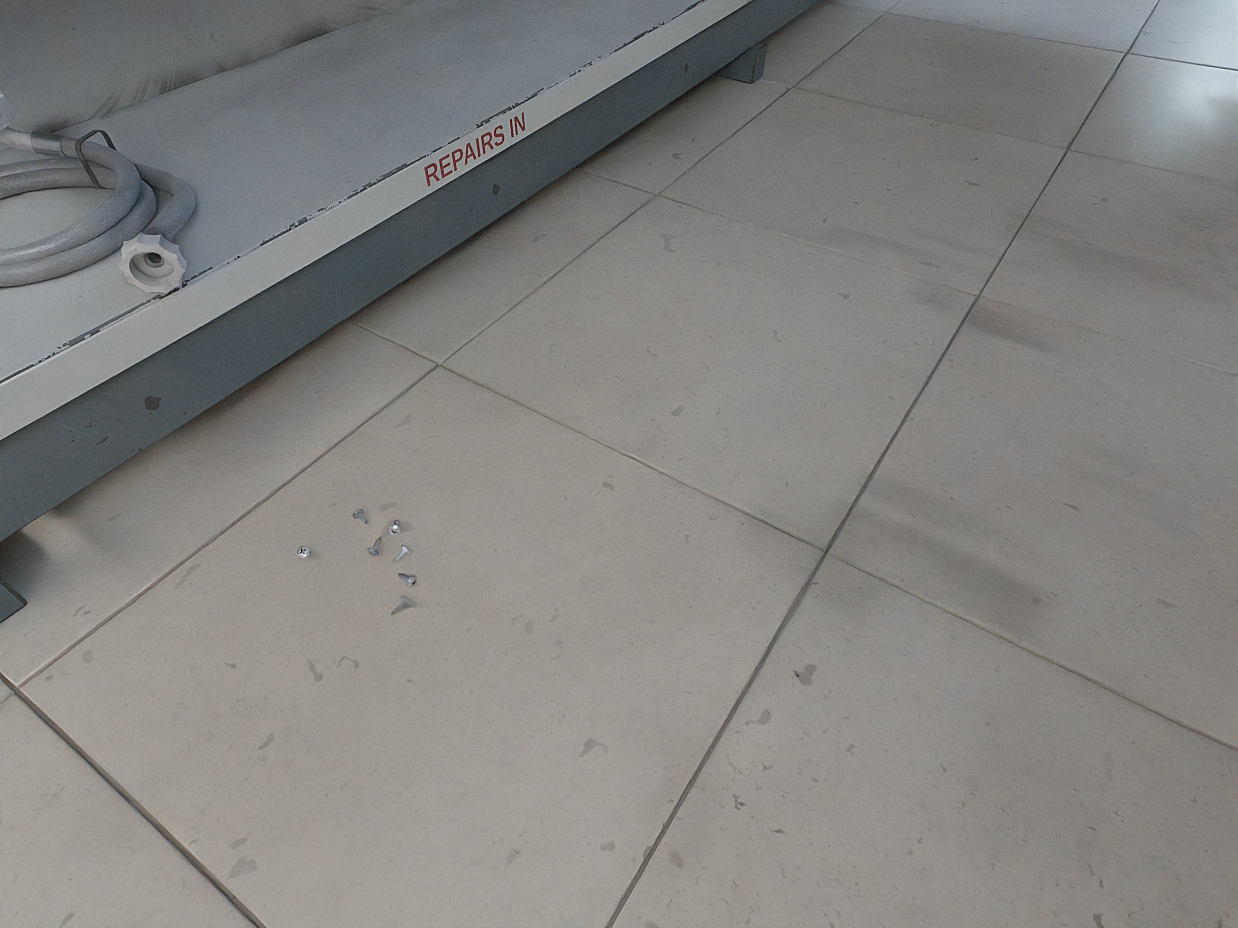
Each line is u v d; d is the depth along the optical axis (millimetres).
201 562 573
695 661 515
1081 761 470
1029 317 777
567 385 709
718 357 737
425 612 542
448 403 692
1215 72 1194
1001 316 778
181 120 726
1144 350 739
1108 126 1075
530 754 472
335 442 659
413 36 882
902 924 411
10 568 570
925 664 514
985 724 486
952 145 1041
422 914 414
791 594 551
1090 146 1035
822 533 589
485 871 428
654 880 425
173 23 754
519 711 491
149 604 548
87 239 550
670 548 580
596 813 449
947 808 451
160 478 631
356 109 746
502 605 546
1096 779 463
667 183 976
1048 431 665
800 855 433
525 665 513
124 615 542
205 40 784
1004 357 734
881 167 1001
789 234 890
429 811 450
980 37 1316
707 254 862
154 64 754
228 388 621
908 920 412
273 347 642
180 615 542
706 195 954
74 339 500
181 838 442
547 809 450
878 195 951
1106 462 640
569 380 714
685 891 421
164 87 770
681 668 511
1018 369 722
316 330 672
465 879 426
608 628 532
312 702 497
